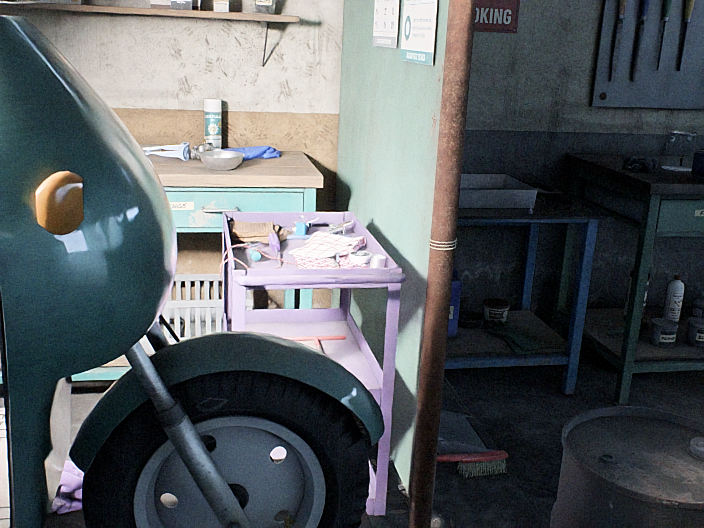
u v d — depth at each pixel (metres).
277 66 3.025
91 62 2.893
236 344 1.105
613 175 2.964
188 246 3.160
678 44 3.294
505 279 3.477
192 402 1.098
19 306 0.843
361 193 2.721
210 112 2.928
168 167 2.635
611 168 3.005
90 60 2.890
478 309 3.494
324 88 3.084
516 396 3.021
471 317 3.307
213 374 1.115
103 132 0.931
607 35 3.223
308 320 2.504
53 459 1.061
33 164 0.844
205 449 1.081
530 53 3.203
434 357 1.904
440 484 2.403
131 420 1.100
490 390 3.061
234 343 1.107
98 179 0.891
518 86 3.234
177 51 2.940
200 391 1.100
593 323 3.322
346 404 1.133
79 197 0.860
